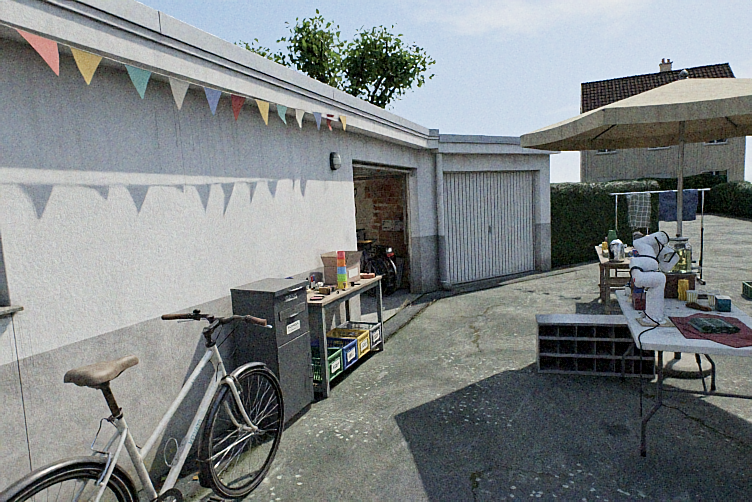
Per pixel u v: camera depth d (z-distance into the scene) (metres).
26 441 2.227
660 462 2.816
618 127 4.917
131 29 2.486
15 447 2.185
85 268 2.483
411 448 3.085
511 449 3.017
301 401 3.568
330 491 2.677
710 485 2.592
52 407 2.332
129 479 2.002
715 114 3.016
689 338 2.701
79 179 2.458
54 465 1.697
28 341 2.231
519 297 7.338
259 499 2.644
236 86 3.271
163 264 2.945
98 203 2.552
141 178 2.802
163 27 2.656
